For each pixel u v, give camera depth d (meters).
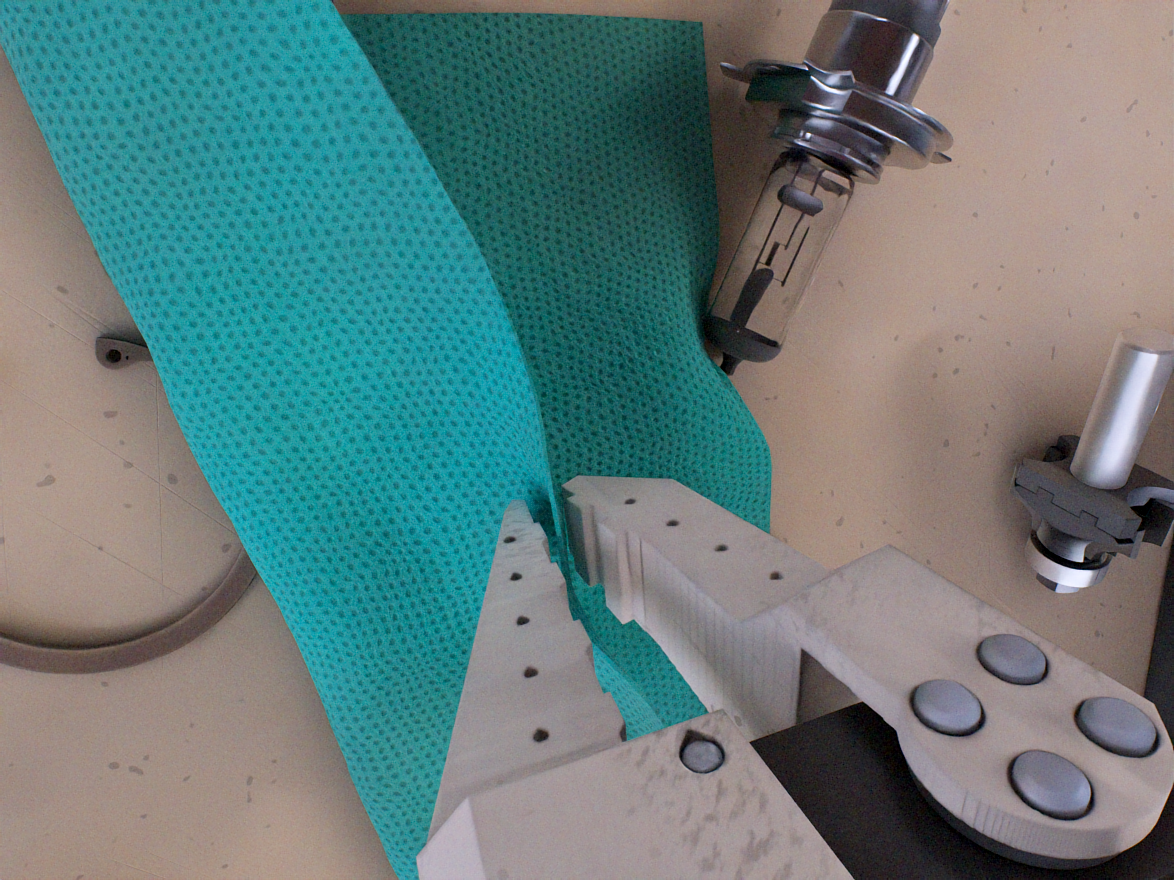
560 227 0.157
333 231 0.121
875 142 0.148
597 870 0.067
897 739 0.080
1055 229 0.205
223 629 0.147
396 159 0.115
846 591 0.088
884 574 0.090
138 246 0.121
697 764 0.075
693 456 0.162
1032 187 0.201
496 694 0.094
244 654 0.149
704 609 0.107
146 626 0.142
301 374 0.128
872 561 0.092
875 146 0.148
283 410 0.129
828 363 0.186
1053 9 0.196
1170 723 0.232
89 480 0.136
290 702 0.153
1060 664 0.077
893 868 0.069
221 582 0.145
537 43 0.152
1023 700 0.074
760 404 0.181
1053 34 0.197
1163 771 0.066
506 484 0.138
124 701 0.143
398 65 0.144
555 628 0.103
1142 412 0.175
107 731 0.142
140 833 0.146
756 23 0.169
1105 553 0.203
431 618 0.143
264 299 0.124
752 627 0.096
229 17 0.110
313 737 0.155
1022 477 0.198
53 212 0.130
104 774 0.143
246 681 0.150
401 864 0.153
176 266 0.121
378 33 0.142
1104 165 0.208
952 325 0.198
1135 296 0.218
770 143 0.161
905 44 0.142
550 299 0.157
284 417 0.130
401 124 0.113
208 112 0.115
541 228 0.156
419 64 0.145
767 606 0.101
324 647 0.140
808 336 0.183
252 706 0.150
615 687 0.149
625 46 0.158
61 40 0.112
